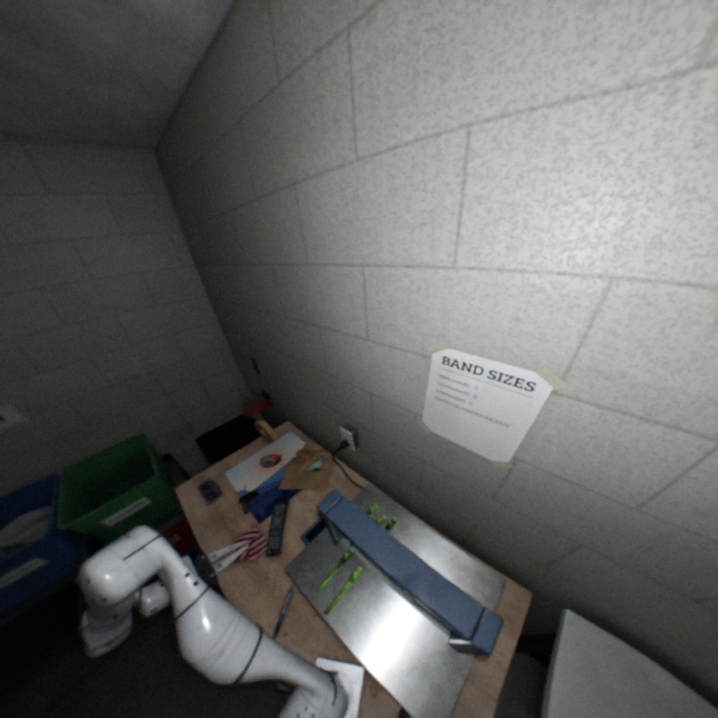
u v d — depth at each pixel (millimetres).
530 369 360
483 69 226
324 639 521
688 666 381
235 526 804
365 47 283
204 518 829
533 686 660
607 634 450
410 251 402
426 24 231
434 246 370
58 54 421
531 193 261
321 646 507
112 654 856
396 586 528
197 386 1506
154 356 1268
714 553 275
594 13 160
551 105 210
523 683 671
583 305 279
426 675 372
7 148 651
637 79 164
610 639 441
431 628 444
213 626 285
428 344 471
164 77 537
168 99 632
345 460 1108
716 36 136
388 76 287
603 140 199
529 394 377
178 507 1176
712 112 149
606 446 331
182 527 1206
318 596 509
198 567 534
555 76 195
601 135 198
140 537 321
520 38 194
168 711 724
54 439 1014
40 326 880
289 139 450
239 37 397
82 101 563
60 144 738
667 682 377
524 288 315
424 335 467
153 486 1036
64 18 364
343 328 631
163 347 1289
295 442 1181
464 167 291
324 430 1099
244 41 395
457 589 363
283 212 570
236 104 495
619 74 169
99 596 250
